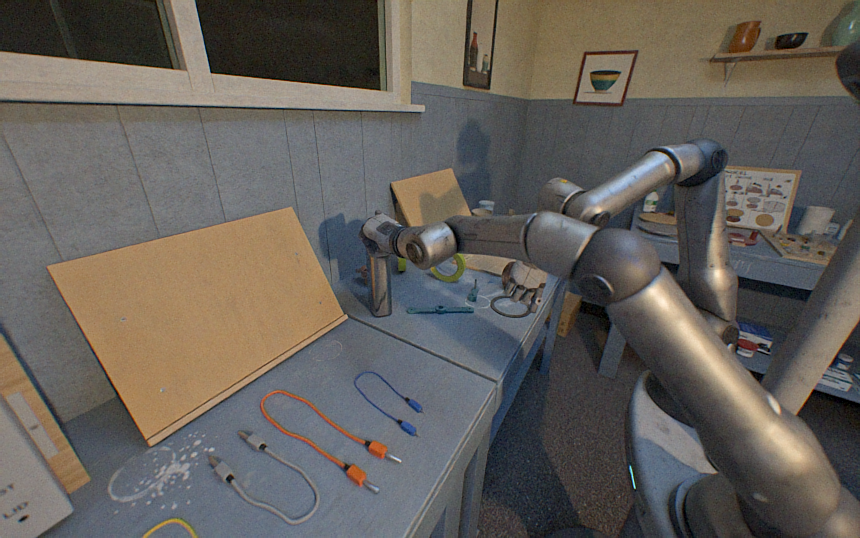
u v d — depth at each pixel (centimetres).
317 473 51.0
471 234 54.7
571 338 227.2
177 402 58.2
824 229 157.7
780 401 52.5
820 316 46.9
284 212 83.4
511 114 207.2
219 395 62.0
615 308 37.7
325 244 101.2
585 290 39.4
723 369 35.3
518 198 256.8
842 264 44.4
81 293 52.9
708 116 182.3
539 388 184.9
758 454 34.8
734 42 159.6
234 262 71.4
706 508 47.0
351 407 62.5
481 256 127.8
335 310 86.9
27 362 53.1
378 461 52.9
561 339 226.0
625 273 35.5
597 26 195.8
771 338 168.4
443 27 126.2
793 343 50.1
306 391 66.0
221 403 63.0
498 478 138.5
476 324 88.1
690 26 174.7
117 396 64.1
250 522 44.7
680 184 69.0
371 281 86.6
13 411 40.8
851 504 35.7
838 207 167.0
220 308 67.0
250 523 44.6
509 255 49.5
